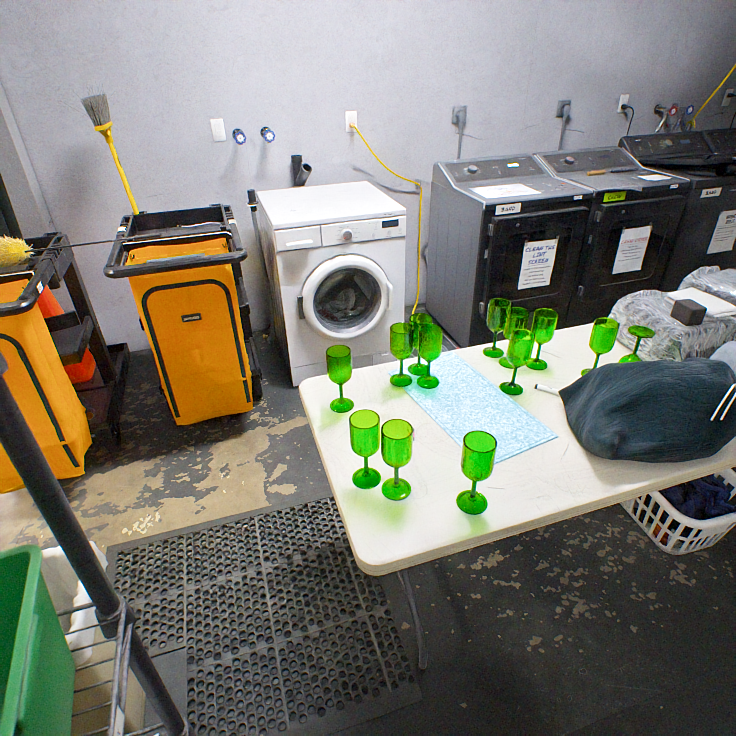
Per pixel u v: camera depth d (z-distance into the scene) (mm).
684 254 3196
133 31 2426
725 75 3573
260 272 3266
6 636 489
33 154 2558
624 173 3105
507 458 1324
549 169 3100
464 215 2829
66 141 2573
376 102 2942
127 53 2463
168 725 741
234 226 2242
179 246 2166
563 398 1489
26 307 1631
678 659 1578
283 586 1811
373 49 2791
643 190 2858
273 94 2755
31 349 1767
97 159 2657
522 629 1671
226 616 1721
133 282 1946
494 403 1522
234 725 1449
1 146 2380
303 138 2921
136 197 2810
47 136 2537
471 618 1707
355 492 1236
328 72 2782
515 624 1686
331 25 2669
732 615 1694
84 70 2445
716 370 1243
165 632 1674
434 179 3117
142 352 3262
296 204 2609
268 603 1758
